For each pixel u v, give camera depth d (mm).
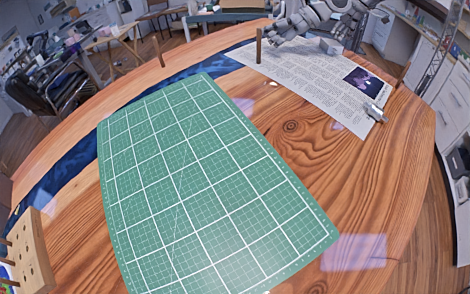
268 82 392
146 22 2594
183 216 244
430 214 779
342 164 270
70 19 2171
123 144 323
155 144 316
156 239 226
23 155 1429
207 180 272
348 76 401
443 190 840
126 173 287
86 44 2526
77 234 229
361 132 301
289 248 210
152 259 211
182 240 225
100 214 250
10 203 250
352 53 480
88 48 1165
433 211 783
